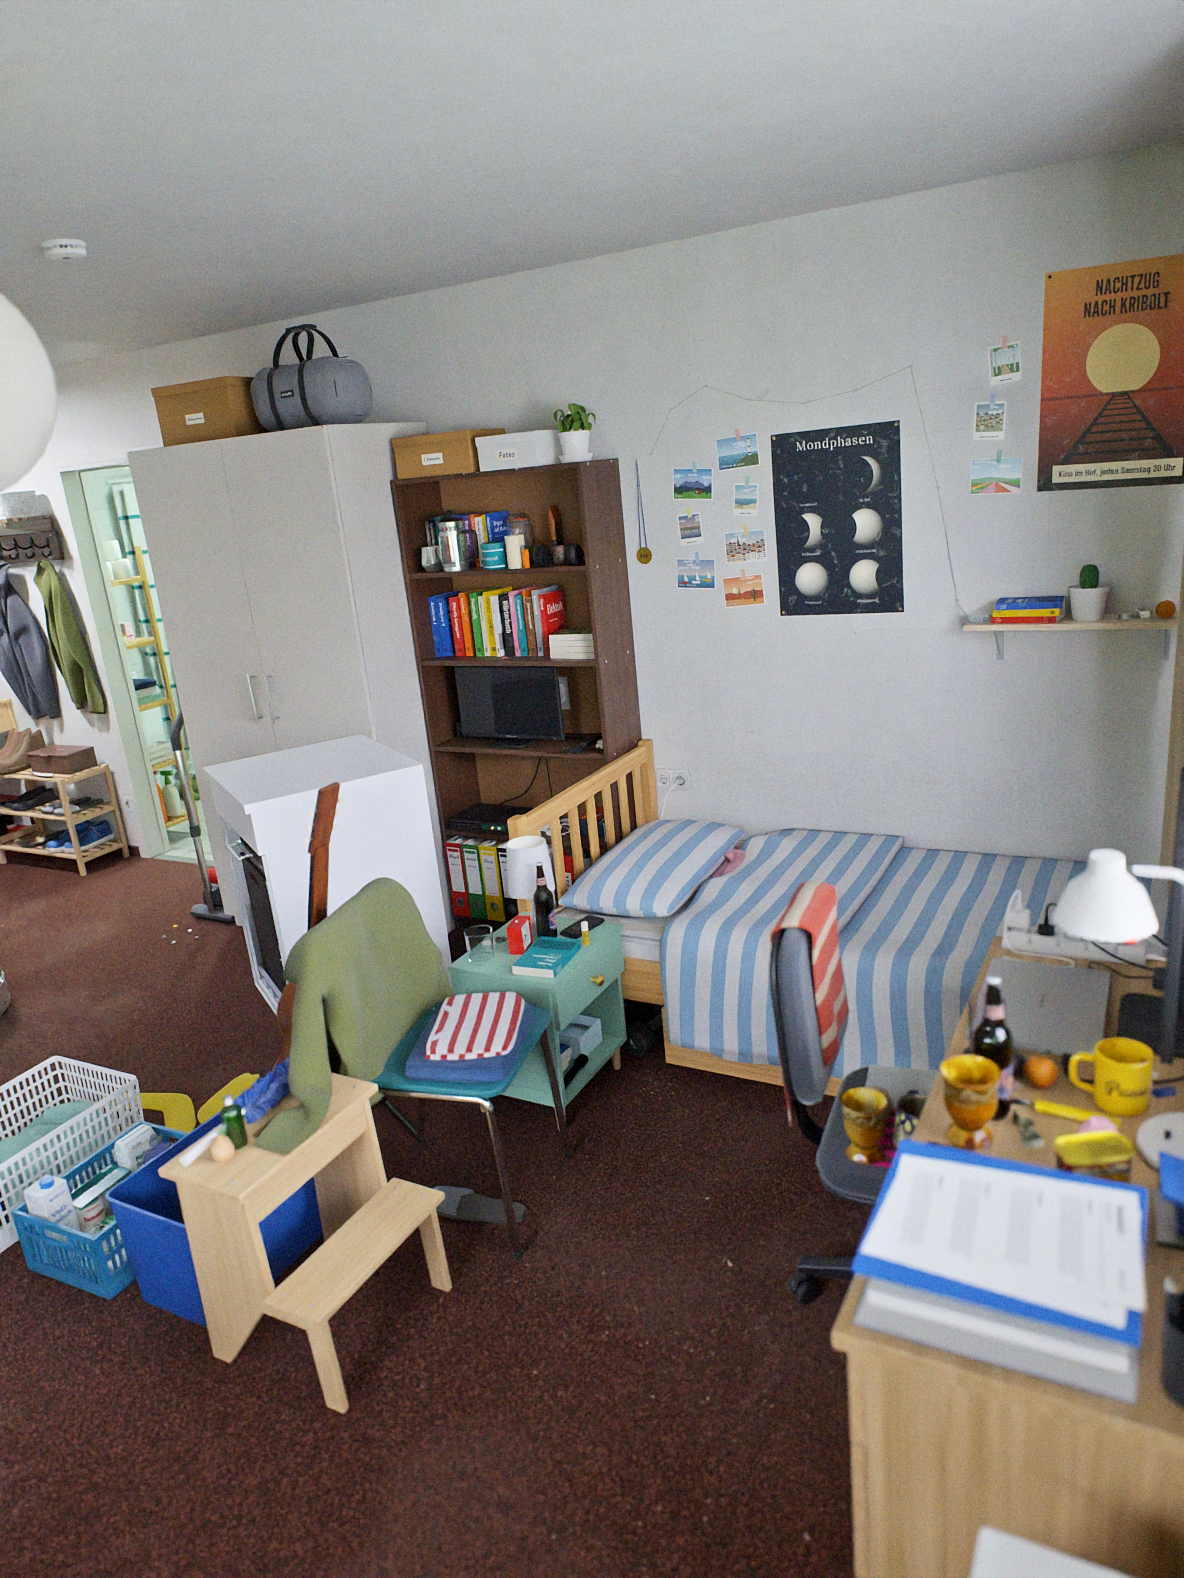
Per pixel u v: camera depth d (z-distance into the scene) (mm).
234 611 4106
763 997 2963
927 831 3684
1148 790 3310
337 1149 2368
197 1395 2276
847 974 2889
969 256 3103
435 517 4070
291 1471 2078
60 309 3620
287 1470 2081
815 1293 2357
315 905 2737
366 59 1745
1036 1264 1303
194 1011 3988
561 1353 2291
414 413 4149
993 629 3220
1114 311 2975
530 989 2921
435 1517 1957
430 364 4051
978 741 3510
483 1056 2521
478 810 4367
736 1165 2835
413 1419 2166
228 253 3036
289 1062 2388
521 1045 2632
